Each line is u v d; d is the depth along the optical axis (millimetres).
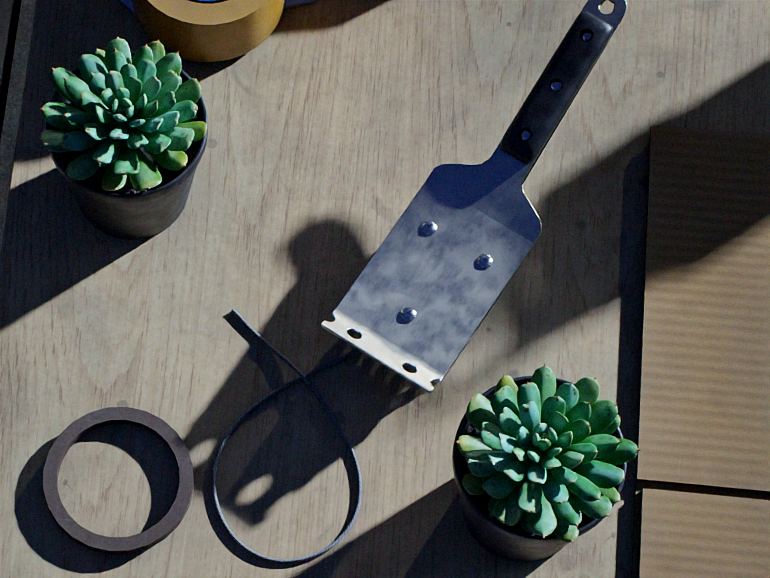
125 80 1355
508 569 1359
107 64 1373
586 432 1268
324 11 1493
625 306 1417
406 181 1449
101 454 1389
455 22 1488
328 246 1434
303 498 1377
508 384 1296
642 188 1444
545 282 1423
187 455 1379
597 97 1467
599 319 1414
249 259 1432
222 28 1435
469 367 1404
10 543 1370
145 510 1376
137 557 1366
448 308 1377
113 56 1366
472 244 1392
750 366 1393
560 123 1461
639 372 1401
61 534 1372
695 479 1369
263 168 1454
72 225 1443
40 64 1483
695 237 1424
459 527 1369
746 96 1466
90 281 1429
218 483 1381
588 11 1397
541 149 1396
